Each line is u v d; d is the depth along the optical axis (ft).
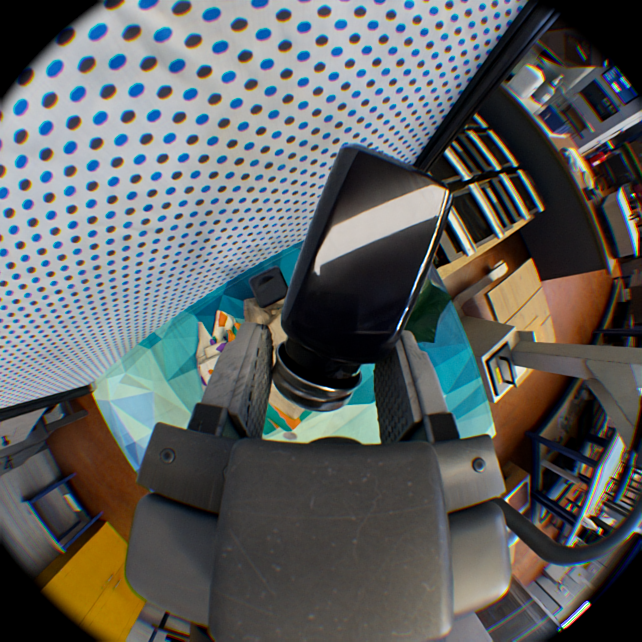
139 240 0.505
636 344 4.491
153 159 0.306
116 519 3.361
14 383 0.330
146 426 1.244
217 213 0.645
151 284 0.768
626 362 0.633
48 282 0.304
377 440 1.340
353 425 1.333
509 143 2.614
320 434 1.320
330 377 0.302
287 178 0.664
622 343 3.487
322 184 0.808
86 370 0.947
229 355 0.259
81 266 0.386
